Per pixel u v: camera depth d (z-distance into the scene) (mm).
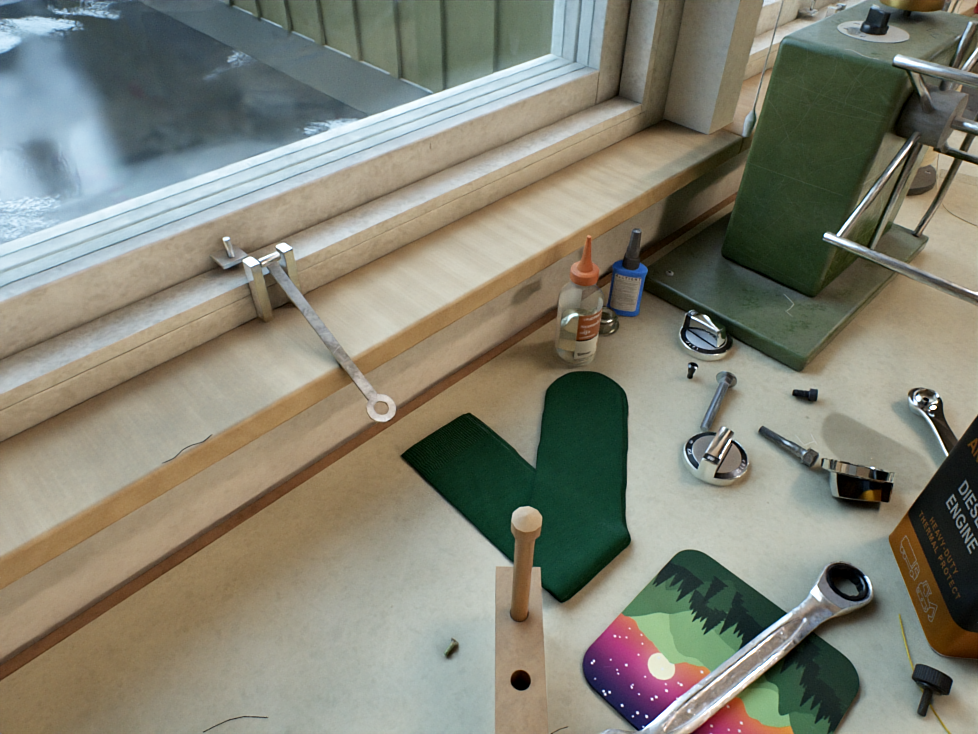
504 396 704
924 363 750
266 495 609
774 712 476
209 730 466
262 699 481
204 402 524
